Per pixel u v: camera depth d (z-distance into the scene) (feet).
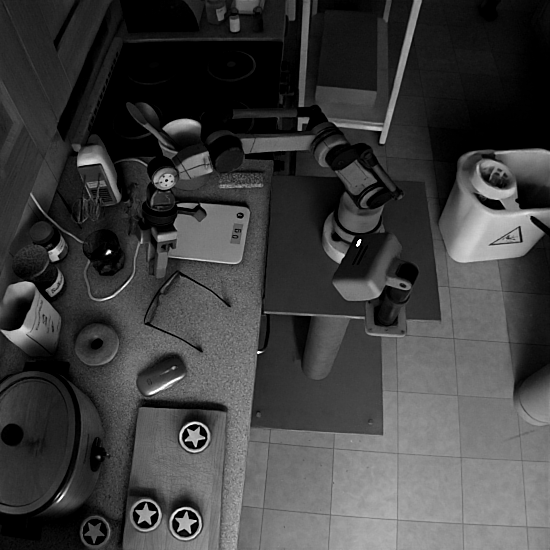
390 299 2.188
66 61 2.236
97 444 3.139
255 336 3.618
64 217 4.276
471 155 6.185
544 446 5.778
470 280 6.904
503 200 5.799
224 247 3.911
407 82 8.835
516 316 6.591
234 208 4.072
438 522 5.538
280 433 6.210
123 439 3.364
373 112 7.875
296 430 6.188
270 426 6.219
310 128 2.668
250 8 5.355
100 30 5.003
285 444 6.142
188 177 2.398
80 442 2.885
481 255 6.809
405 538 5.501
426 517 5.580
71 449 2.811
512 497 5.559
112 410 3.464
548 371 5.297
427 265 3.652
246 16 5.388
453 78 8.811
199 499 3.089
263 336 6.771
